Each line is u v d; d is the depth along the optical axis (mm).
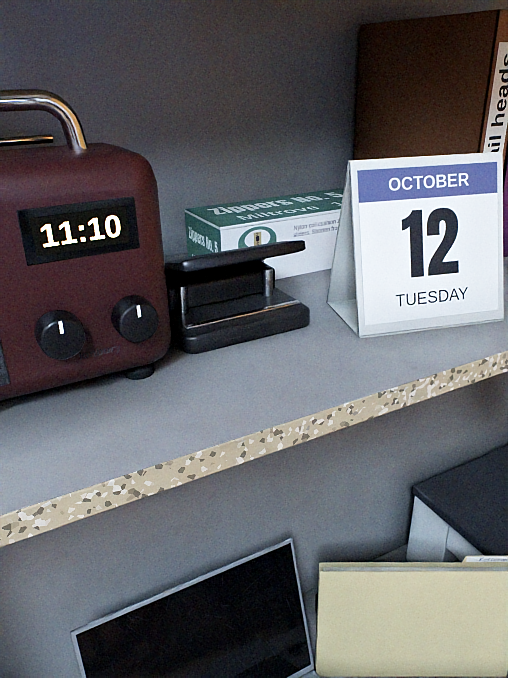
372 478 1016
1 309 330
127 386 399
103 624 742
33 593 763
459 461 1128
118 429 351
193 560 882
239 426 352
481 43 534
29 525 295
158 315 382
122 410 371
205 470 337
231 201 685
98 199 333
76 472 315
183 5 578
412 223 454
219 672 823
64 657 831
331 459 945
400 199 449
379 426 972
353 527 1044
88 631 734
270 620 855
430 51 588
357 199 442
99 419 362
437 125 601
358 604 832
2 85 531
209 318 464
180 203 656
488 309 481
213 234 557
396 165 445
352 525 1041
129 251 354
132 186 340
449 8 728
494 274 477
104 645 745
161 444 336
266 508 915
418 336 461
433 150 614
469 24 540
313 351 441
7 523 288
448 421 1060
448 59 570
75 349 344
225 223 550
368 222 446
